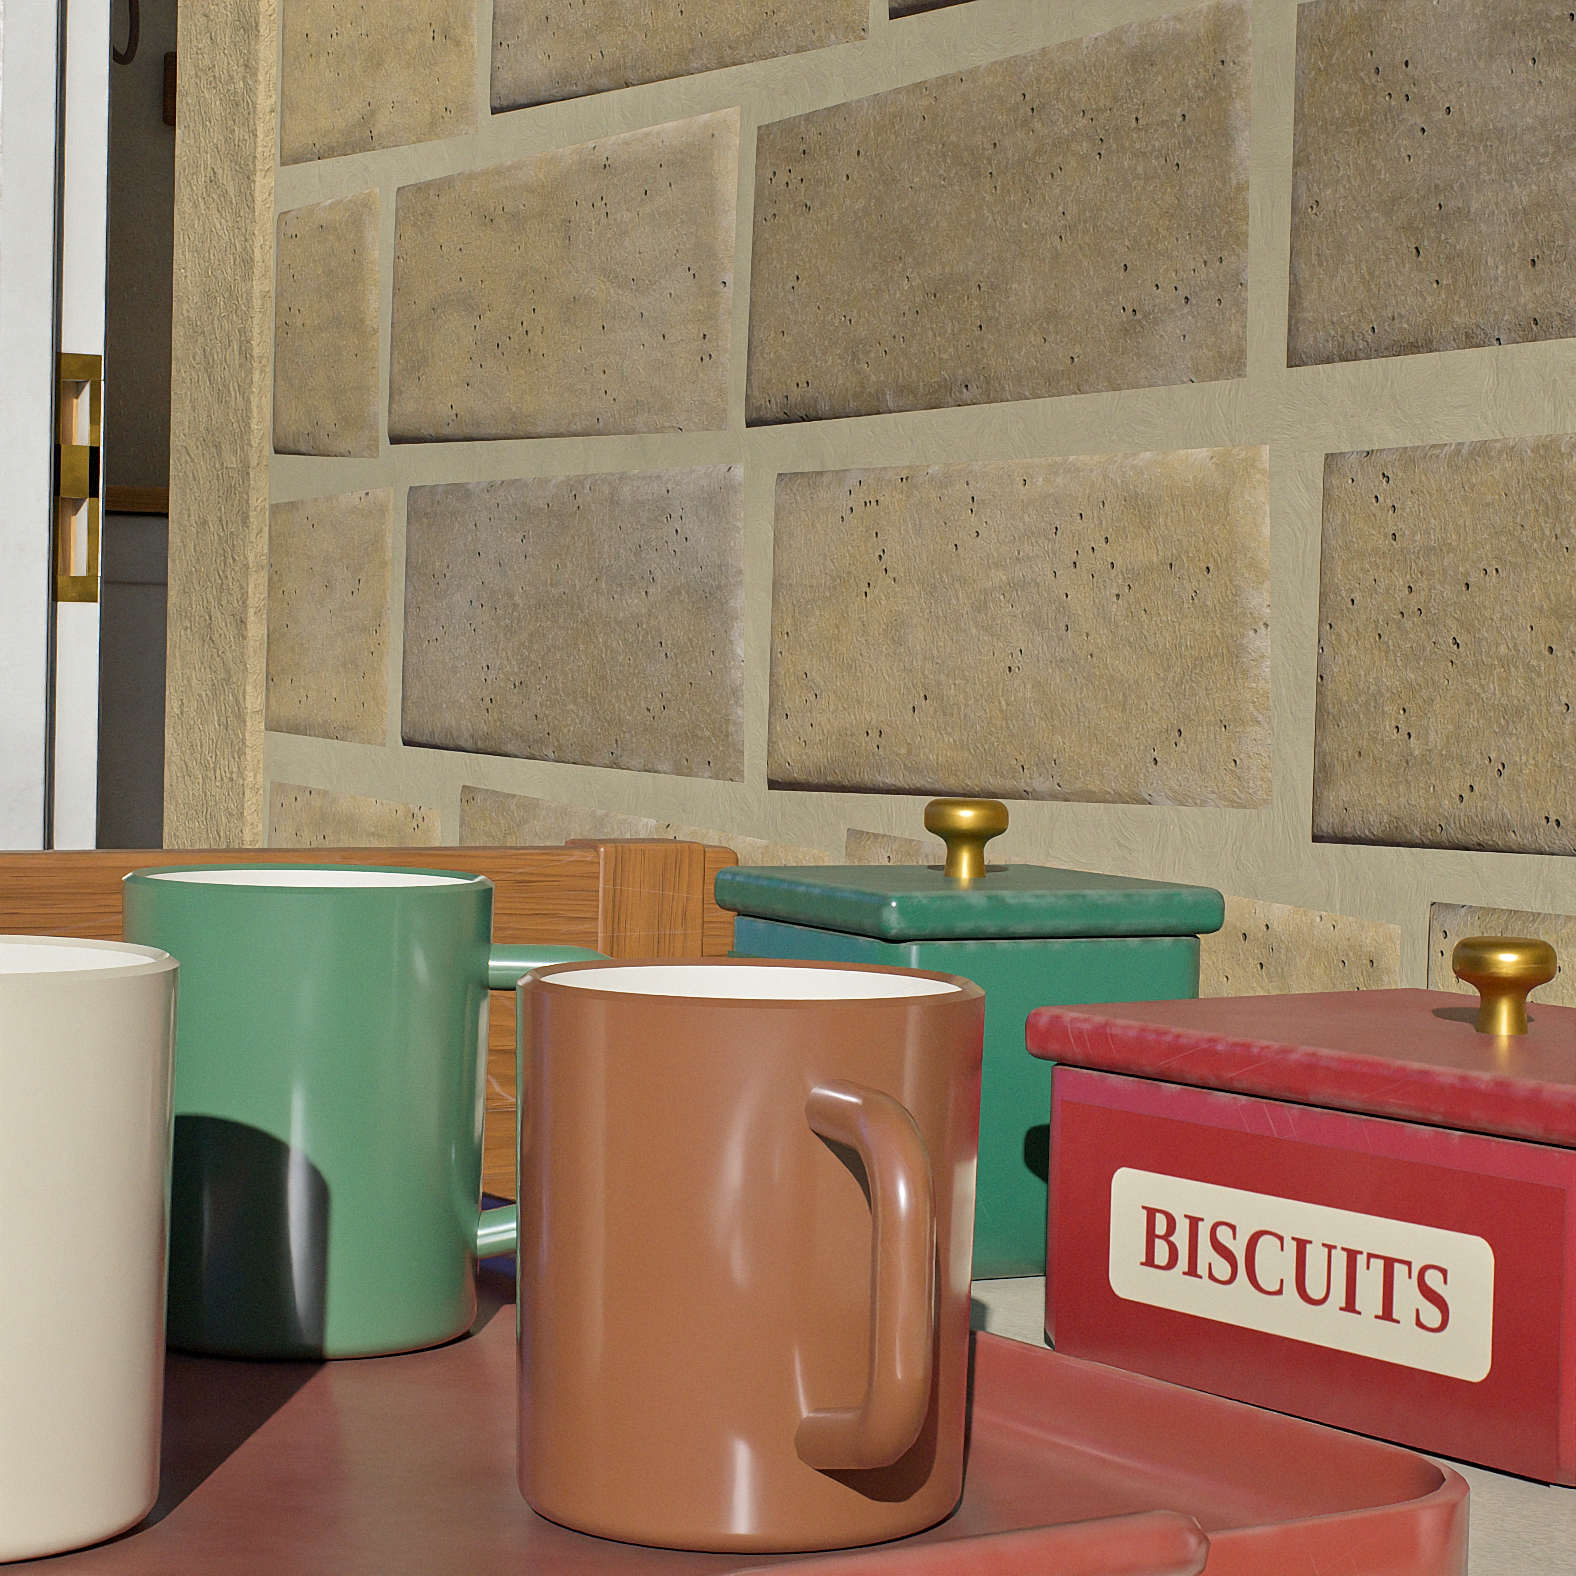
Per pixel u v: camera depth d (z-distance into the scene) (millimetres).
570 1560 606
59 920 1241
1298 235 1119
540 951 792
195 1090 761
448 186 1624
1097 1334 801
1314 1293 746
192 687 1865
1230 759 1142
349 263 1713
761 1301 605
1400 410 1080
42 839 2806
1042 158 1232
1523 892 1035
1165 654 1171
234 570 1818
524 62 1559
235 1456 676
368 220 1696
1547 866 1026
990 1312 869
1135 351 1190
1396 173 1080
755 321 1395
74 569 2849
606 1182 611
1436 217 1065
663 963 676
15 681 2789
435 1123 772
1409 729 1071
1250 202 1141
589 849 1348
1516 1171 702
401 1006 763
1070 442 1223
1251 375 1140
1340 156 1102
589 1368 615
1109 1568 504
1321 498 1111
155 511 3229
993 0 1262
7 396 2775
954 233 1277
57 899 1241
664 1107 605
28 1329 589
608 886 1348
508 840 1572
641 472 1476
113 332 3527
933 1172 619
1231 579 1142
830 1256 607
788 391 1373
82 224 2813
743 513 1408
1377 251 1087
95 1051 594
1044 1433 695
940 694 1282
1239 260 1144
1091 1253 802
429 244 1640
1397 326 1080
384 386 1688
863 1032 607
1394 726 1077
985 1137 905
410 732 1655
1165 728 1170
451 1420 712
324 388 1737
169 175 3549
